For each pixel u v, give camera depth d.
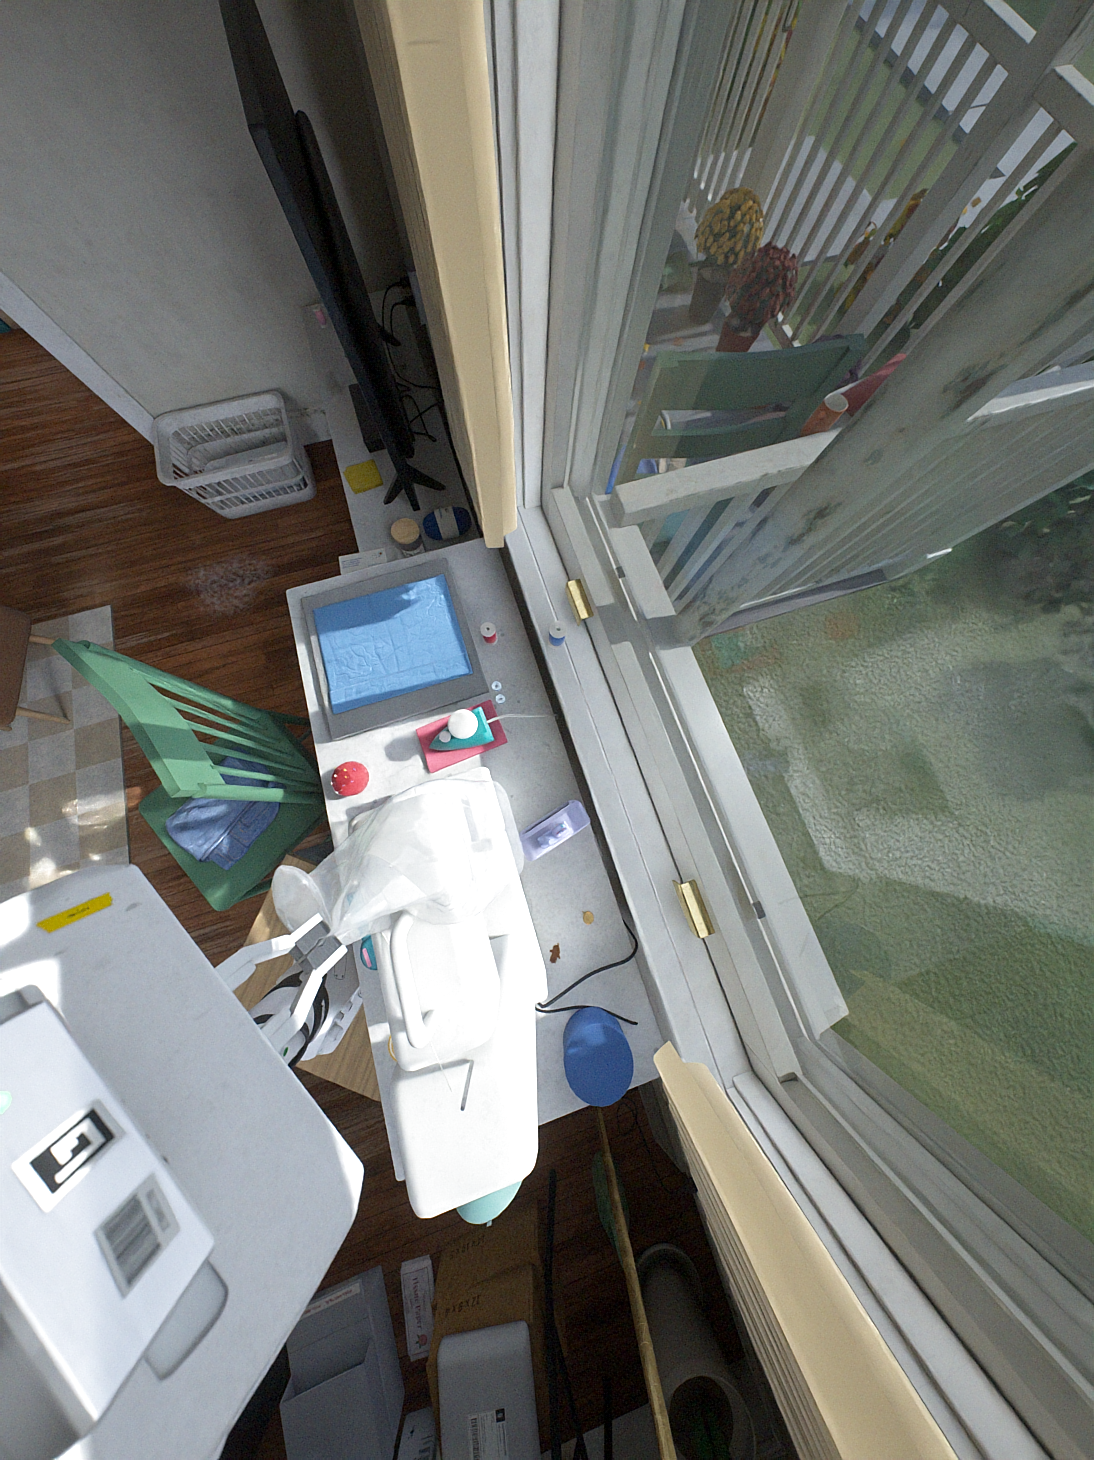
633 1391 0.990
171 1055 0.123
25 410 1.682
